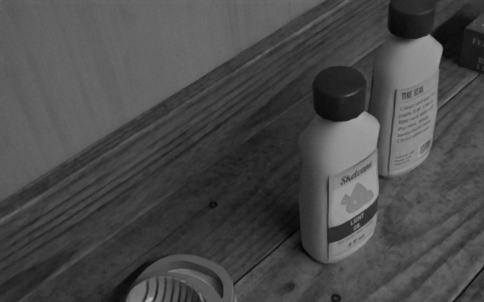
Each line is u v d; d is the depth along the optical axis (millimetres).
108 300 493
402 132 518
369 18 676
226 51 573
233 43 574
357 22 663
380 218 527
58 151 487
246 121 603
